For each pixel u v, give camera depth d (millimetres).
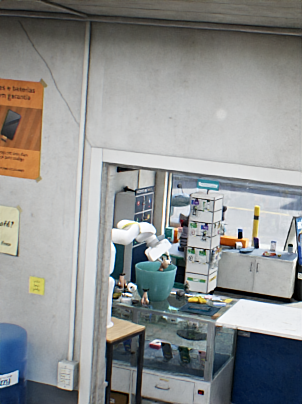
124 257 7452
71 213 2607
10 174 2651
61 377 2638
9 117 2624
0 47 2607
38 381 2720
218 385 4373
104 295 2656
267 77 2376
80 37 2525
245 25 2351
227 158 2439
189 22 2395
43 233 2644
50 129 2592
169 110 2472
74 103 2557
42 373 2711
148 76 2477
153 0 1995
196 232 6177
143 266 4548
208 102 2434
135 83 2492
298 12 1954
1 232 2685
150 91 2481
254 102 2395
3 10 2560
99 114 2538
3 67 2613
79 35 2525
